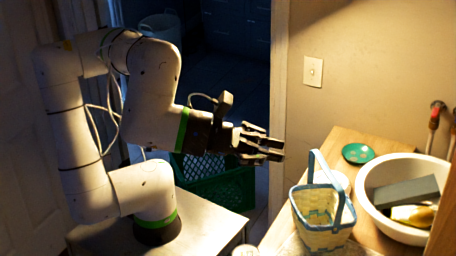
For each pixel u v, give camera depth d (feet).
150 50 3.749
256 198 10.372
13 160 7.872
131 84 3.823
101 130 8.861
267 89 13.645
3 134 7.558
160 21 14.512
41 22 7.636
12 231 8.167
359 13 5.701
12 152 7.811
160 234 5.543
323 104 6.496
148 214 5.343
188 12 16.262
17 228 8.246
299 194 5.133
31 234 8.555
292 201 4.893
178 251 5.476
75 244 5.611
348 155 6.055
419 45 5.577
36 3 7.473
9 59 7.344
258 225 9.788
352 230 5.146
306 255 4.892
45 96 4.898
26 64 7.624
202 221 5.814
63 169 4.984
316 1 5.859
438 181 5.404
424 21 5.427
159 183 5.217
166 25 14.576
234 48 14.752
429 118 5.944
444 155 6.090
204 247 5.511
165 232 5.517
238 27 14.374
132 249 5.514
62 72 4.865
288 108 6.769
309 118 6.698
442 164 5.356
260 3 13.694
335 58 6.105
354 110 6.337
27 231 8.457
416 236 4.604
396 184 5.271
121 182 5.128
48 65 4.819
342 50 6.013
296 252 4.924
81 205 5.006
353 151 6.106
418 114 5.981
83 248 5.548
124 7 13.498
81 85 8.342
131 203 5.144
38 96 7.976
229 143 3.907
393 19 5.564
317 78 6.327
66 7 7.627
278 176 7.370
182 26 16.102
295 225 5.218
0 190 7.757
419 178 5.219
